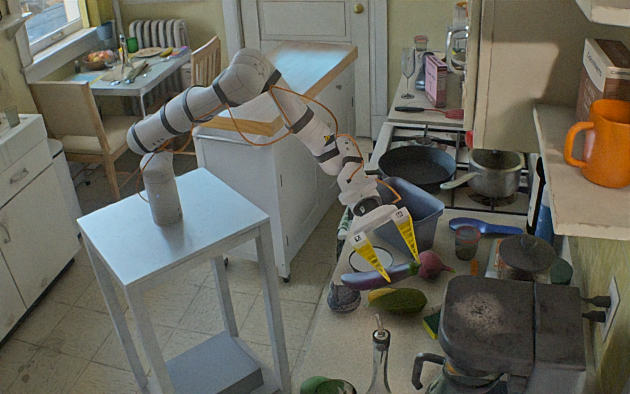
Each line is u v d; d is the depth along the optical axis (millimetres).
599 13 502
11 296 2442
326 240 3113
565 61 877
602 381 948
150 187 1588
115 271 1488
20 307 2507
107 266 1562
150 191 1596
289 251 2750
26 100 3218
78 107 2993
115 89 3249
